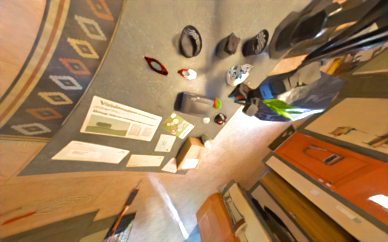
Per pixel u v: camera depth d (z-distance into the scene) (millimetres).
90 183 1387
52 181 1224
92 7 798
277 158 3199
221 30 474
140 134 542
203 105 468
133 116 486
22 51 809
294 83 283
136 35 378
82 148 482
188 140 669
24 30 781
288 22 586
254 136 2553
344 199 2355
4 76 837
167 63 446
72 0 773
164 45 416
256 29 540
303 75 280
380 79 2381
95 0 793
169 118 570
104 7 810
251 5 485
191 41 442
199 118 659
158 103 509
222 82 600
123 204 1788
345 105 2906
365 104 2754
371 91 2627
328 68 2263
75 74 894
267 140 2940
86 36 833
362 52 2256
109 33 856
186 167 680
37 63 835
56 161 477
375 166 2419
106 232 1691
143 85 449
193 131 692
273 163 3231
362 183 2416
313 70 284
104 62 380
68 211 1458
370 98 2760
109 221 1754
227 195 3163
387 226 2206
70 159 488
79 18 800
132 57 397
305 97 1316
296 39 551
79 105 411
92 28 827
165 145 650
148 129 546
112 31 856
